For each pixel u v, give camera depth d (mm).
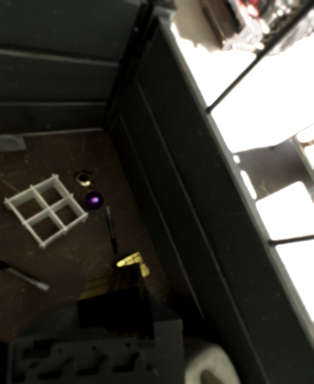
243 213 298
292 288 278
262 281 301
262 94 2347
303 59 3384
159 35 342
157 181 456
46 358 123
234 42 2105
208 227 363
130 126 490
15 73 349
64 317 163
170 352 143
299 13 198
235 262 333
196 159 345
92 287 206
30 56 334
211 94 1884
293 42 2645
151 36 356
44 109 446
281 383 321
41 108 441
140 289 199
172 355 143
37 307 402
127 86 457
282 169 2035
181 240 439
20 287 400
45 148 505
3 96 380
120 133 540
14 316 383
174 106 355
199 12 2268
